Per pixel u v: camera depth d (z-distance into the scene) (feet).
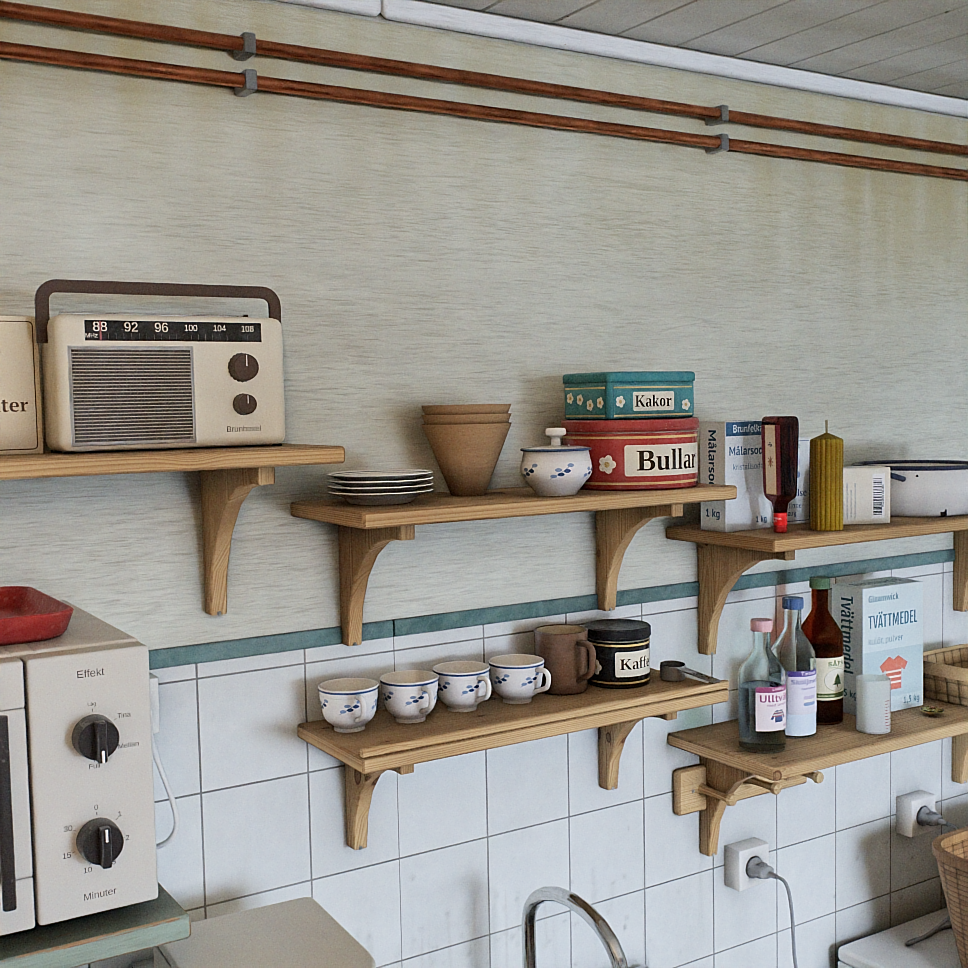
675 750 6.518
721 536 6.038
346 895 5.500
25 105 4.606
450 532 5.700
